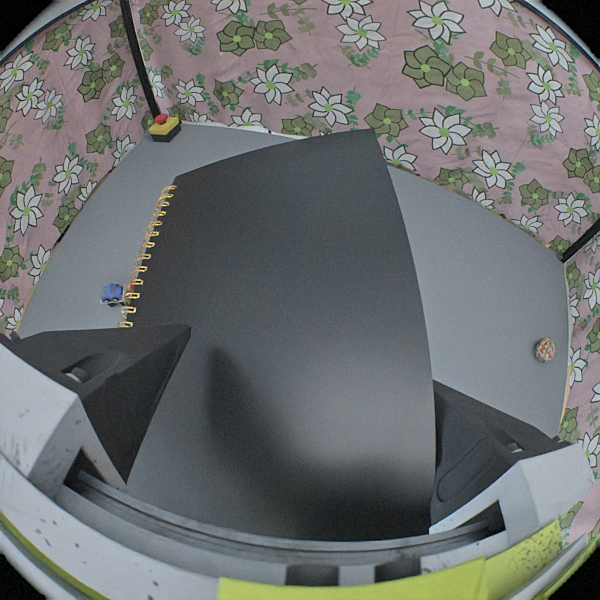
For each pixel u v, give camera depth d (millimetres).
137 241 546
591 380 338
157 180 616
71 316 480
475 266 530
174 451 95
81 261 531
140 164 647
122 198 599
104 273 518
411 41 317
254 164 156
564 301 503
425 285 511
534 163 407
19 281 455
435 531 55
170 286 131
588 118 182
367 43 357
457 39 259
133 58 448
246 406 96
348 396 88
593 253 402
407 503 67
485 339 470
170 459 93
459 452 63
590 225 401
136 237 550
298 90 537
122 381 53
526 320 484
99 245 546
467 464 58
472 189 586
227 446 91
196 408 100
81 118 443
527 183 466
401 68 389
